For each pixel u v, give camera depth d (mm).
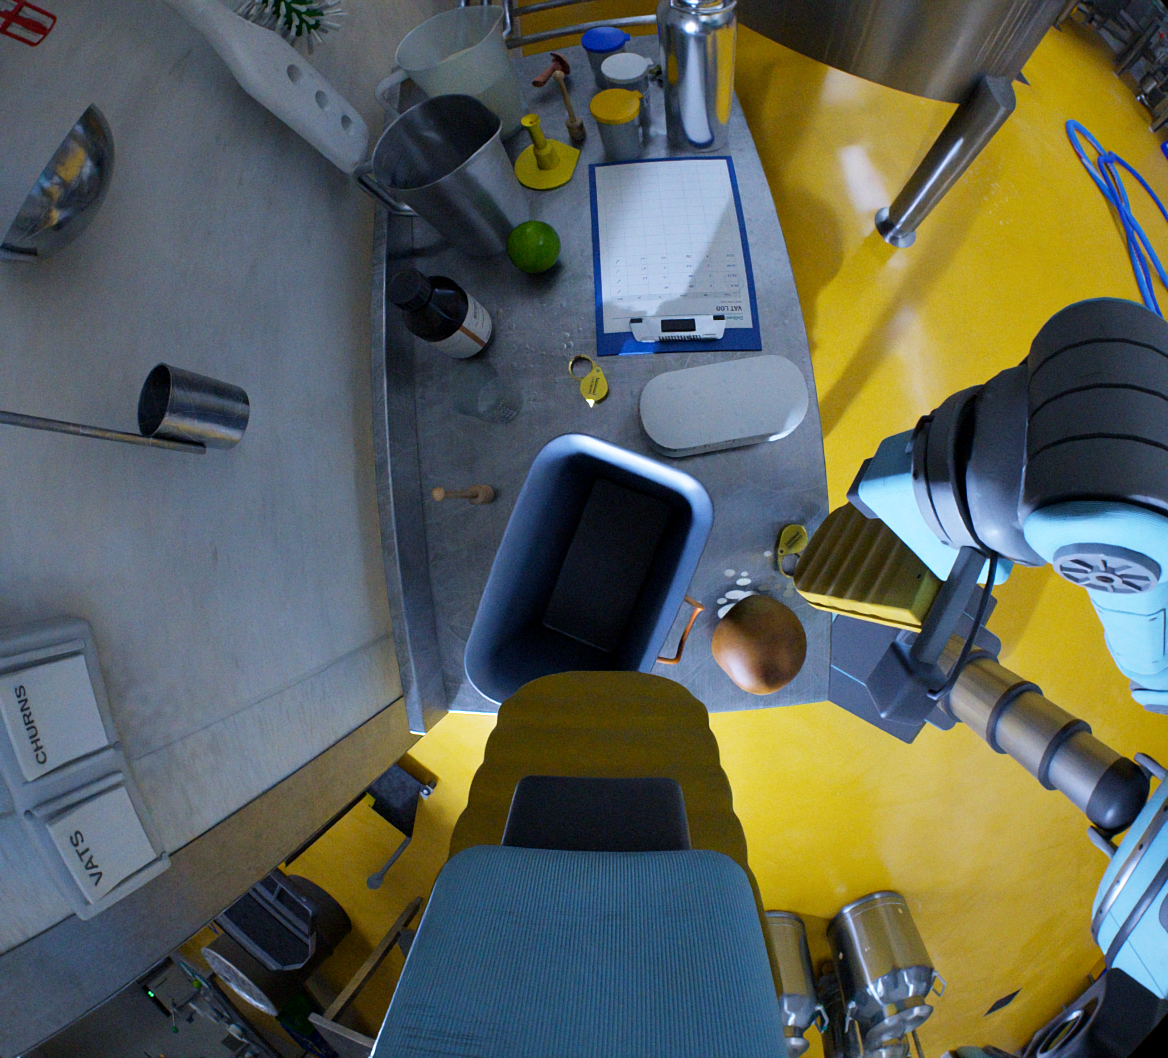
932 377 1134
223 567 315
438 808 1546
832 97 1120
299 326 414
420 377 504
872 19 410
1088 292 914
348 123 372
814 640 425
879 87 1063
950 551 176
